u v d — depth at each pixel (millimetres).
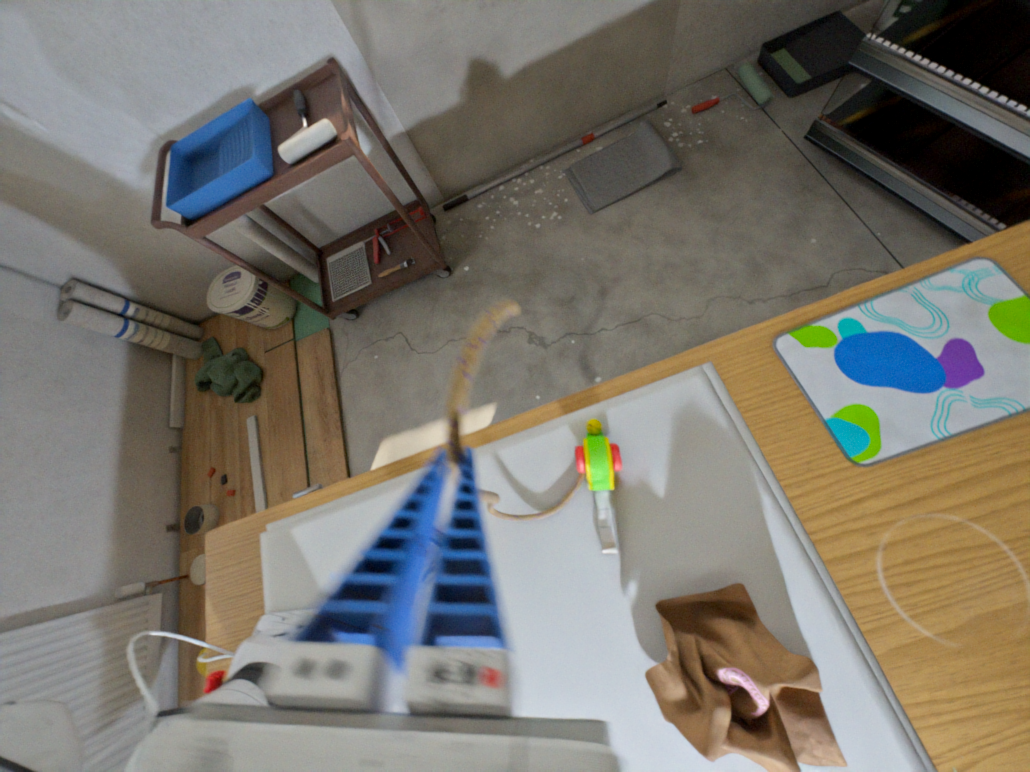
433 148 1501
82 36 910
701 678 374
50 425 1342
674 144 1520
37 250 1361
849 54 1383
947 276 469
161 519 1573
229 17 968
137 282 1634
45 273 1454
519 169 1668
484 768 72
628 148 1551
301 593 583
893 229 1198
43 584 1179
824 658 397
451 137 1481
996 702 352
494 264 1587
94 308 1503
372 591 118
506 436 568
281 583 597
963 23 952
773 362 498
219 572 636
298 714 92
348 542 587
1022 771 334
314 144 971
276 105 1124
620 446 518
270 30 1019
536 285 1501
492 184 1690
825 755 357
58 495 1293
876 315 479
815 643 402
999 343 434
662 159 1455
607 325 1369
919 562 399
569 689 451
